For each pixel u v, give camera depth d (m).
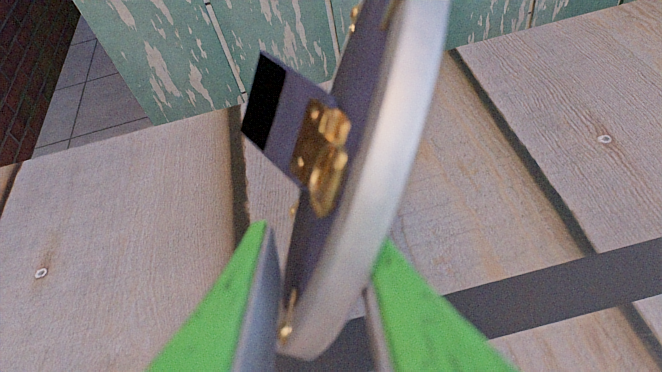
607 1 0.556
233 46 0.494
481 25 0.544
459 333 0.057
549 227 0.300
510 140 0.355
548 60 0.409
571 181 0.320
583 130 0.349
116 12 0.442
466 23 0.538
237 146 0.408
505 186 0.327
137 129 1.721
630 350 0.243
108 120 1.794
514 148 0.349
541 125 0.360
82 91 1.973
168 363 0.058
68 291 0.336
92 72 2.066
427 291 0.066
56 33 2.180
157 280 0.328
